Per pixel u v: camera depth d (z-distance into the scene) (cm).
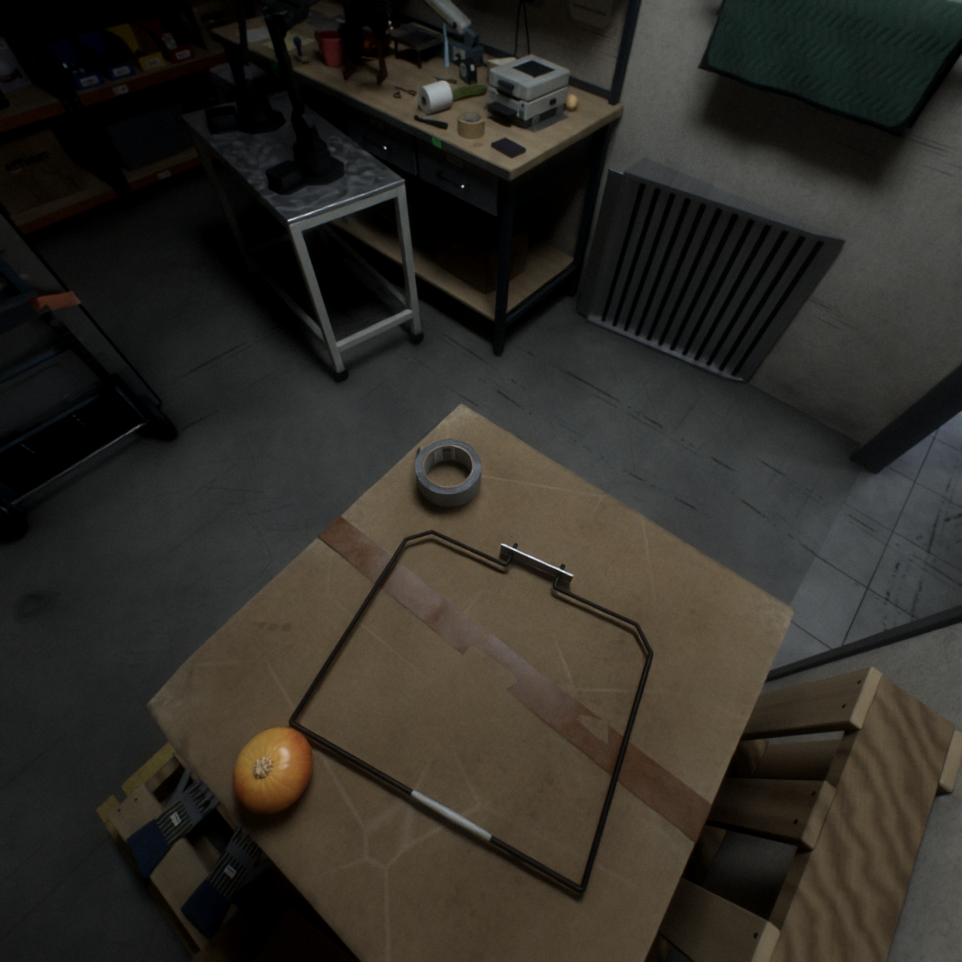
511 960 51.6
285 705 63.6
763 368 231.0
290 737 57.0
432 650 68.1
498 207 184.0
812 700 79.7
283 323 250.8
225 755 60.3
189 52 281.9
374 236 258.9
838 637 176.2
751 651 69.4
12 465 189.2
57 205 277.5
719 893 93.7
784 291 199.5
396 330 251.3
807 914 56.7
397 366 238.0
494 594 72.7
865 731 67.2
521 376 237.7
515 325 256.9
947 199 153.4
